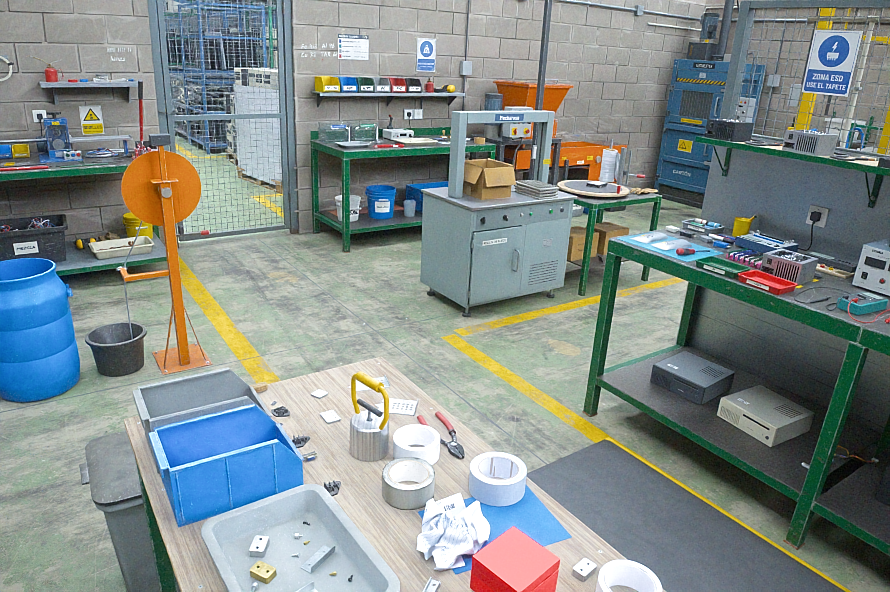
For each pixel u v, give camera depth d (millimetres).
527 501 1224
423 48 5891
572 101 7159
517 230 4085
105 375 3200
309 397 1553
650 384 2943
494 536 1130
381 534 1123
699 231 2966
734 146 2731
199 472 1096
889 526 2060
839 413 2055
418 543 1075
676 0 7559
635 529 2319
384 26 5608
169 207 3039
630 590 1024
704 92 7988
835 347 2733
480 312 4253
